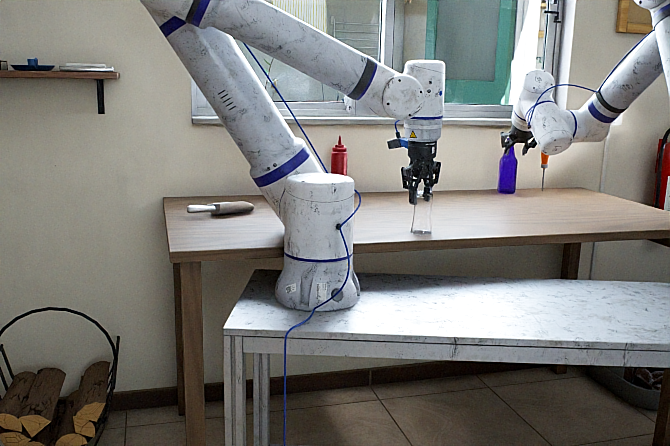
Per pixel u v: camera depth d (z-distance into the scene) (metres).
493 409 2.407
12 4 1.962
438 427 2.275
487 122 2.434
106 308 2.238
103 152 2.125
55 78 2.038
